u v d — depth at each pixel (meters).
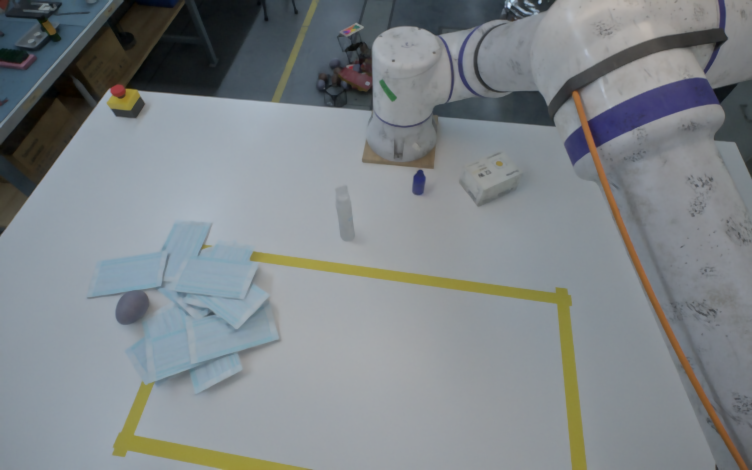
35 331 0.883
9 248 0.997
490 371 0.820
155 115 1.240
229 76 2.689
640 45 0.351
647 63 0.349
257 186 1.085
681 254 0.342
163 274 0.932
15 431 0.778
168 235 1.004
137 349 0.857
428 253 0.966
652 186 0.354
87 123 1.227
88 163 1.141
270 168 1.117
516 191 1.059
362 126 1.197
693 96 0.340
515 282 0.922
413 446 0.751
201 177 1.105
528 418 0.772
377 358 0.838
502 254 0.961
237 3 3.161
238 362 0.817
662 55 0.349
